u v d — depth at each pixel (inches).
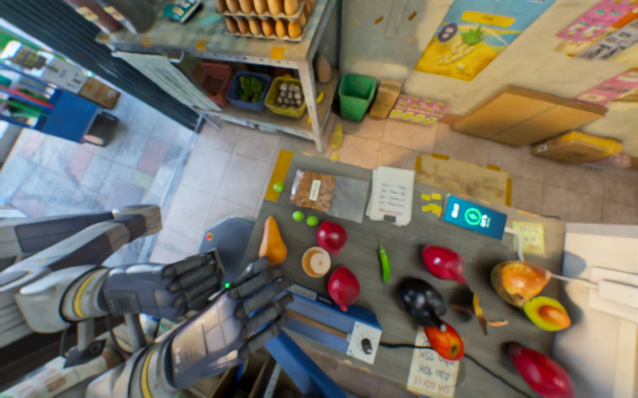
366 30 28.37
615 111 26.43
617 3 16.04
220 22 19.86
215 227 37.01
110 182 55.76
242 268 14.67
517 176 39.77
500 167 40.66
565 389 8.24
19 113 43.74
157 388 4.89
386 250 13.49
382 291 12.97
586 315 9.83
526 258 12.03
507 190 39.35
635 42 18.18
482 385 10.94
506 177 39.92
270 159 49.03
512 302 10.09
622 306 8.37
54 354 12.10
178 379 5.27
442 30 24.67
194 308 7.26
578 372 9.39
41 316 5.07
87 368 27.22
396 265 13.19
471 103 35.83
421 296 10.79
